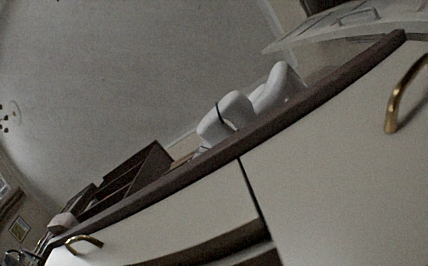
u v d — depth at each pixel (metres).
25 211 2.035
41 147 2.171
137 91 2.078
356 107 0.156
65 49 1.703
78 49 1.745
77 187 2.558
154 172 1.230
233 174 0.193
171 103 2.192
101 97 2.040
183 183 0.230
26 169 2.288
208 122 0.466
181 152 1.870
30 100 1.841
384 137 0.105
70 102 1.992
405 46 0.165
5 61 1.427
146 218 0.211
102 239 0.219
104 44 1.789
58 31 1.578
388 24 0.300
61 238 0.274
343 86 0.200
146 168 1.166
